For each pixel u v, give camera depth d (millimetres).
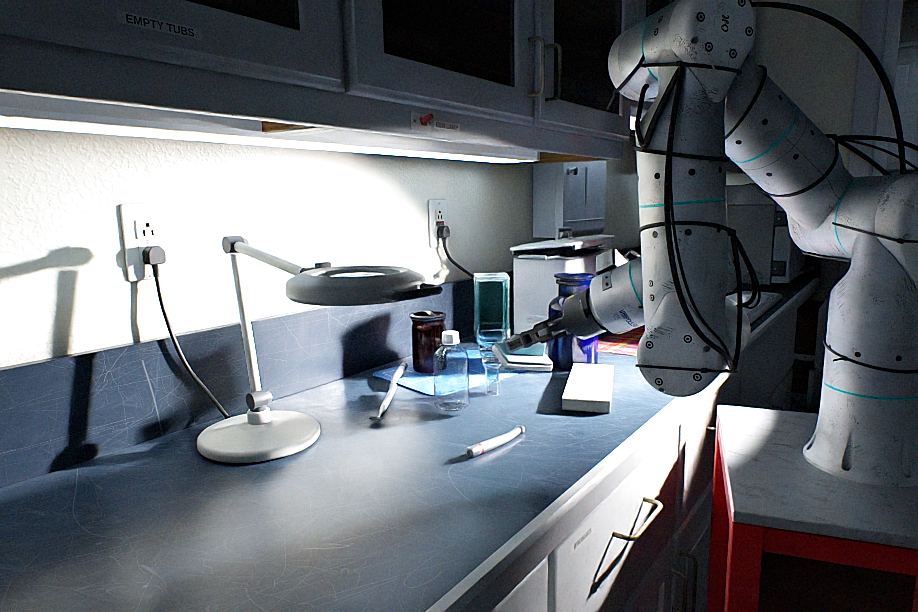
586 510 769
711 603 1224
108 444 898
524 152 1487
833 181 851
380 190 1337
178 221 974
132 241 914
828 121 2572
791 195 863
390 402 1109
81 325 872
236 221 1058
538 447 895
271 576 596
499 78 1226
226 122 843
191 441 942
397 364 1368
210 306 1032
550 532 690
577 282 1269
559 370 1297
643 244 777
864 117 2484
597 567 858
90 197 867
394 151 1197
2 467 793
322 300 650
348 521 697
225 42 666
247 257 1082
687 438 1183
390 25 973
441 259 1533
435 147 1212
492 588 596
